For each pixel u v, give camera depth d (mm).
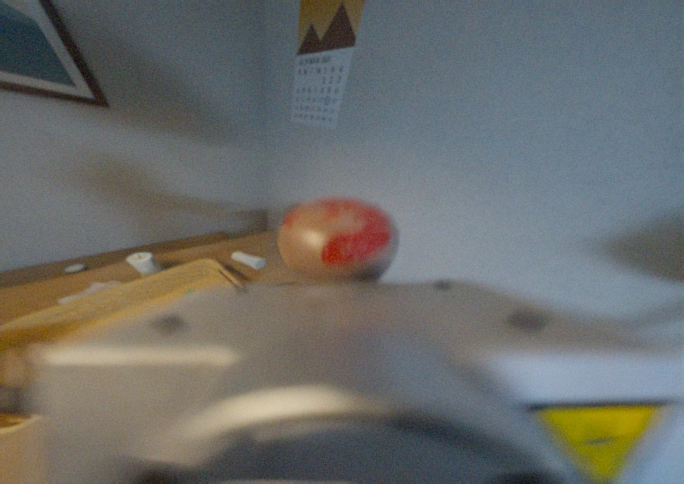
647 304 319
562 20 272
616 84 262
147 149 711
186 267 457
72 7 448
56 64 477
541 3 278
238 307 59
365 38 462
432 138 446
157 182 806
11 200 593
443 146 436
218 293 76
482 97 360
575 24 266
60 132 561
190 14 559
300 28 574
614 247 320
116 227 828
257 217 1338
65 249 768
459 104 387
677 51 228
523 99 326
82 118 568
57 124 548
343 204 95
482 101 362
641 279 313
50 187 625
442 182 468
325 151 710
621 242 313
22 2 405
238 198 1124
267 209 1339
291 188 992
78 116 561
